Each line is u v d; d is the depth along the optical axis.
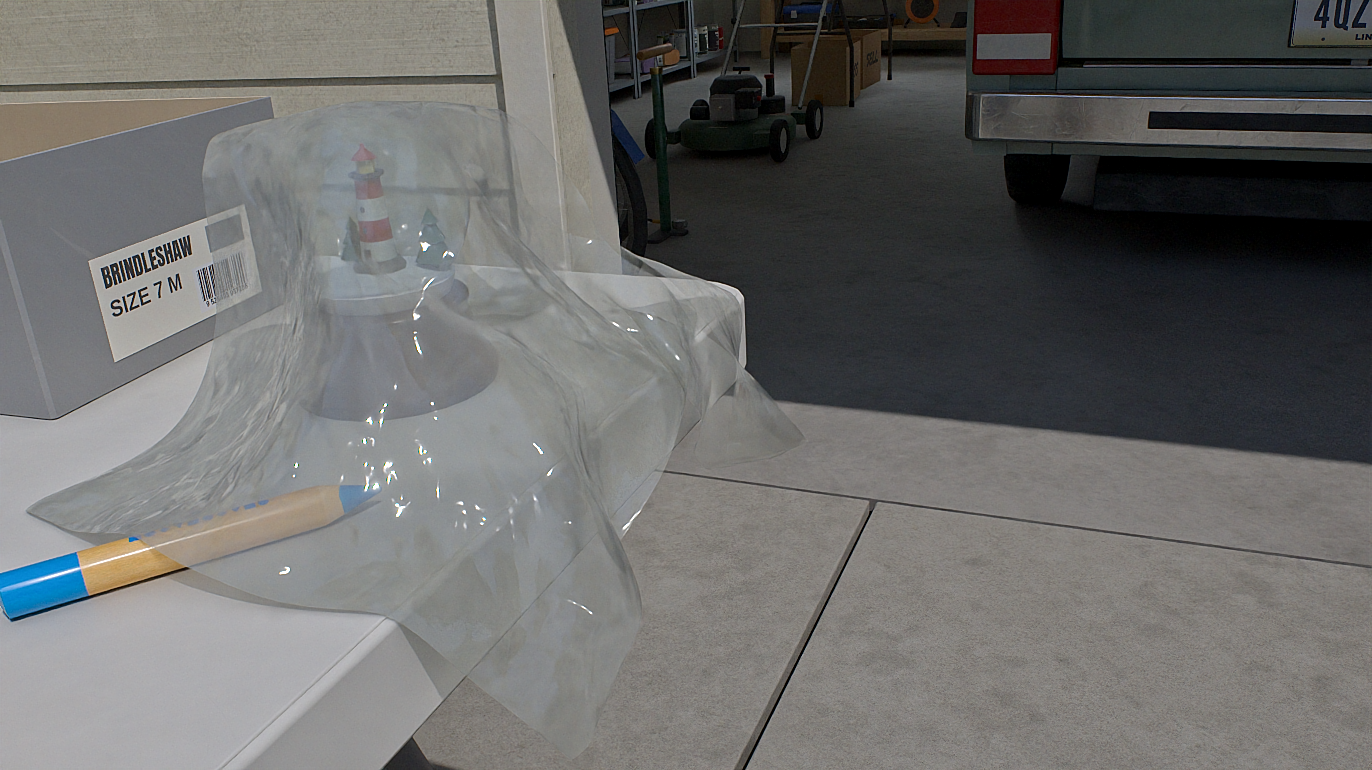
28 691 0.301
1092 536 1.739
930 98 6.096
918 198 3.915
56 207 0.477
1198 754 1.274
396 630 0.328
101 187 0.500
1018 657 1.466
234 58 2.074
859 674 1.454
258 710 0.289
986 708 1.375
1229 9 2.450
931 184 4.111
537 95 1.835
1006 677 1.429
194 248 0.559
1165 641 1.477
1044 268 3.065
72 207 0.486
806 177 4.344
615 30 6.409
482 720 1.410
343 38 1.964
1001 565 1.677
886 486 1.934
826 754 1.316
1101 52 2.603
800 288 3.018
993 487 1.908
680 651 1.523
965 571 1.668
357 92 2.000
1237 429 2.061
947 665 1.460
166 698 0.296
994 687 1.412
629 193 2.536
